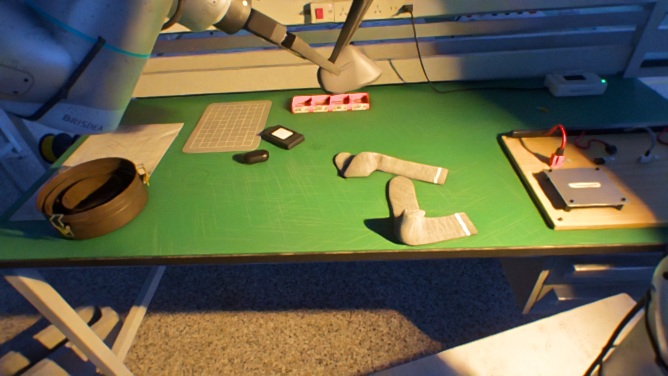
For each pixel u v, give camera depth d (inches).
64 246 31.36
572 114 41.99
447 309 58.16
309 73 48.91
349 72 25.29
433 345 53.90
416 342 54.42
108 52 12.39
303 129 43.47
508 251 28.35
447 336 54.80
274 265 67.23
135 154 41.71
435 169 35.41
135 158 41.07
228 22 18.70
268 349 55.14
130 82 13.83
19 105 12.14
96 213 30.49
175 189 36.35
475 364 24.61
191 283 65.40
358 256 29.15
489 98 46.18
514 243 28.31
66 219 30.00
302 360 53.53
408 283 62.34
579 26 44.11
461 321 56.46
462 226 29.55
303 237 30.29
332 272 65.15
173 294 63.86
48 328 51.85
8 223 34.14
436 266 64.62
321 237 30.15
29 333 59.89
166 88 50.76
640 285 34.42
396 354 53.26
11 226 33.79
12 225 33.89
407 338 54.98
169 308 61.76
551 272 33.58
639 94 44.44
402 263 65.62
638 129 36.97
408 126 42.39
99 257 30.23
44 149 67.57
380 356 53.20
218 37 45.96
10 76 10.76
